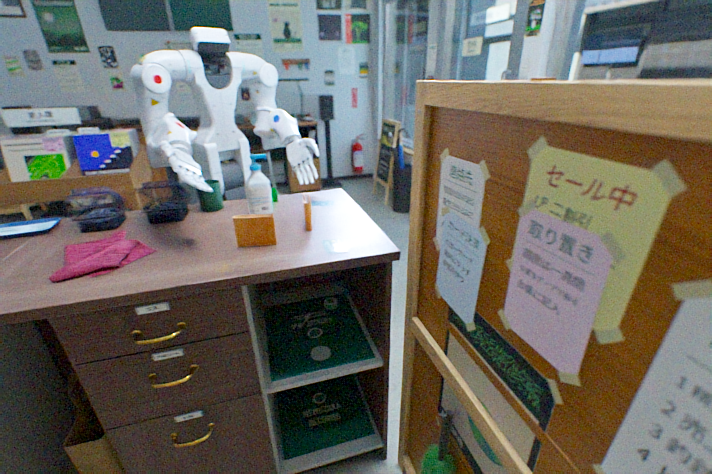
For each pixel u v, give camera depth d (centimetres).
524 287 53.8
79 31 349.8
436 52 297.5
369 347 117.5
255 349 94.0
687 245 32.6
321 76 429.8
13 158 204.2
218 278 79.8
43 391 126.3
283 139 125.9
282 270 83.2
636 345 38.6
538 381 54.2
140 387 86.5
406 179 352.1
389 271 95.9
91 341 78.1
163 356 84.5
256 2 380.9
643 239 36.2
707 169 30.3
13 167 205.1
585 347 44.6
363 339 121.2
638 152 35.6
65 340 76.3
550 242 47.6
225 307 84.0
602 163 39.3
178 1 358.2
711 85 27.8
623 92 34.3
